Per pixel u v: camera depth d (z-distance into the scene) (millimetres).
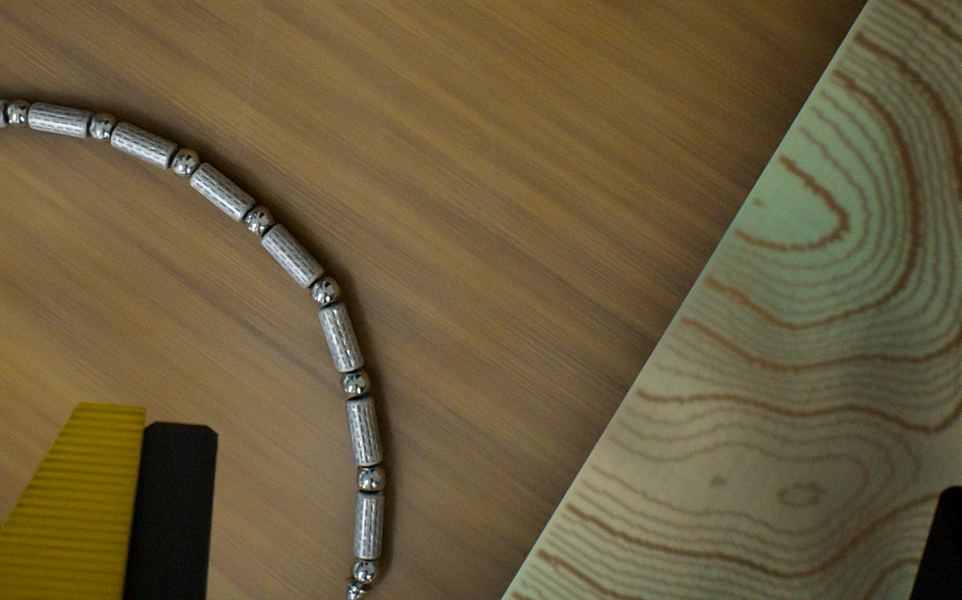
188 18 281
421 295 274
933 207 246
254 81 279
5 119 290
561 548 267
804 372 253
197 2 280
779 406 255
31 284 294
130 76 285
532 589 268
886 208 248
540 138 266
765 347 255
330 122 276
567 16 263
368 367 278
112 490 61
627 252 265
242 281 283
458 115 270
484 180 270
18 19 289
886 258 248
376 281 276
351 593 280
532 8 265
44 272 293
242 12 278
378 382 278
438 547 278
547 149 266
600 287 266
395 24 271
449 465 276
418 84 271
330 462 282
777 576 258
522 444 272
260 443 285
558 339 269
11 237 294
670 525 261
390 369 277
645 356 265
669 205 262
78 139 288
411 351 276
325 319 276
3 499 299
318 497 283
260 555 287
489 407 273
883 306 249
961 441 248
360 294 277
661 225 263
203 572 60
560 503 266
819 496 255
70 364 293
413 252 274
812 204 251
